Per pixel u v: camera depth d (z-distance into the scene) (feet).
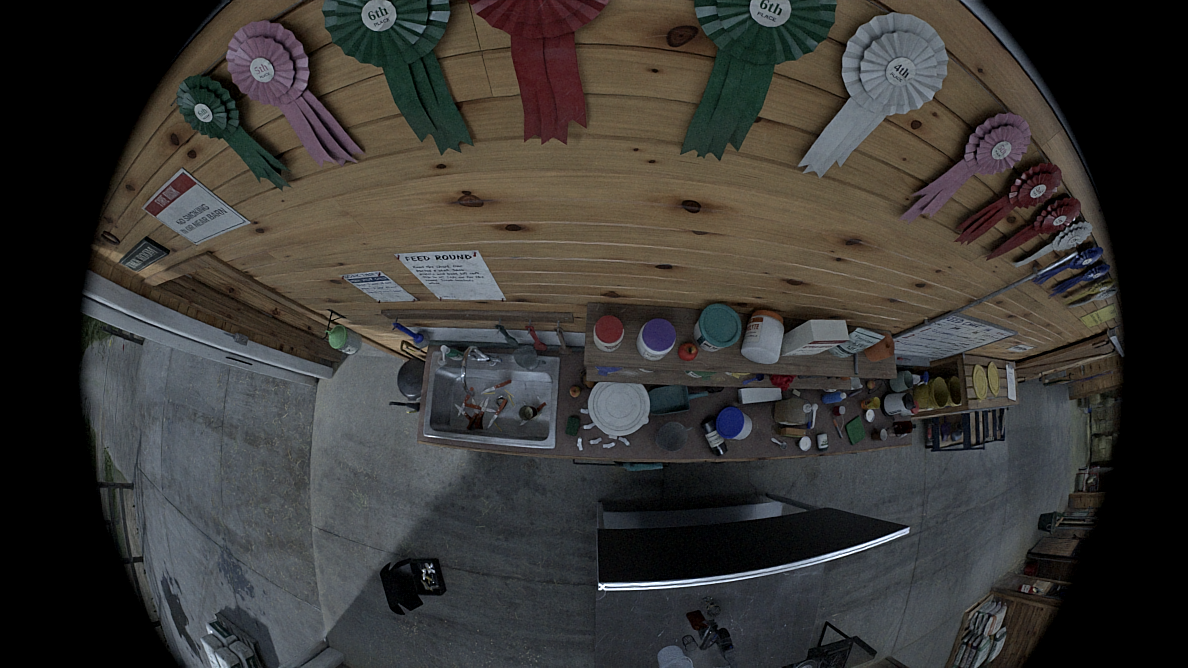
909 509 8.142
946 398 5.513
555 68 1.077
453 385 6.793
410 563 7.366
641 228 2.413
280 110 0.939
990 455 8.504
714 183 1.848
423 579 7.478
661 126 1.449
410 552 7.739
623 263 2.973
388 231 2.373
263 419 8.338
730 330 3.488
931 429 8.818
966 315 2.896
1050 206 0.702
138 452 6.871
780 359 3.822
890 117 0.990
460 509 8.126
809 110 1.150
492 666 6.963
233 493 7.520
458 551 7.841
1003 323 2.829
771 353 3.373
